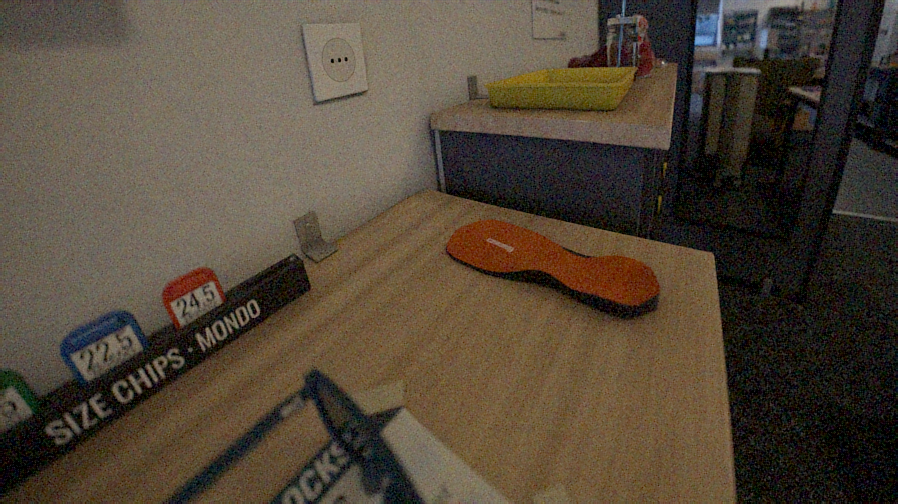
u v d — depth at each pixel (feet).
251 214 1.020
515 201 1.577
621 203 1.259
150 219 0.770
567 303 0.851
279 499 0.452
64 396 0.504
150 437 0.535
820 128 3.550
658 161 2.865
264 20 0.990
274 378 0.672
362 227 1.365
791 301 4.275
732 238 4.566
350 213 1.398
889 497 2.139
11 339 0.553
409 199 1.606
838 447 2.543
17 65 0.538
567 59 3.740
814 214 3.823
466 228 1.257
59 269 0.616
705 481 0.432
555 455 0.505
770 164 3.964
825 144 3.559
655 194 2.952
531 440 0.533
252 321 0.820
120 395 0.568
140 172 0.744
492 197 1.657
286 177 1.123
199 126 0.859
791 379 3.237
